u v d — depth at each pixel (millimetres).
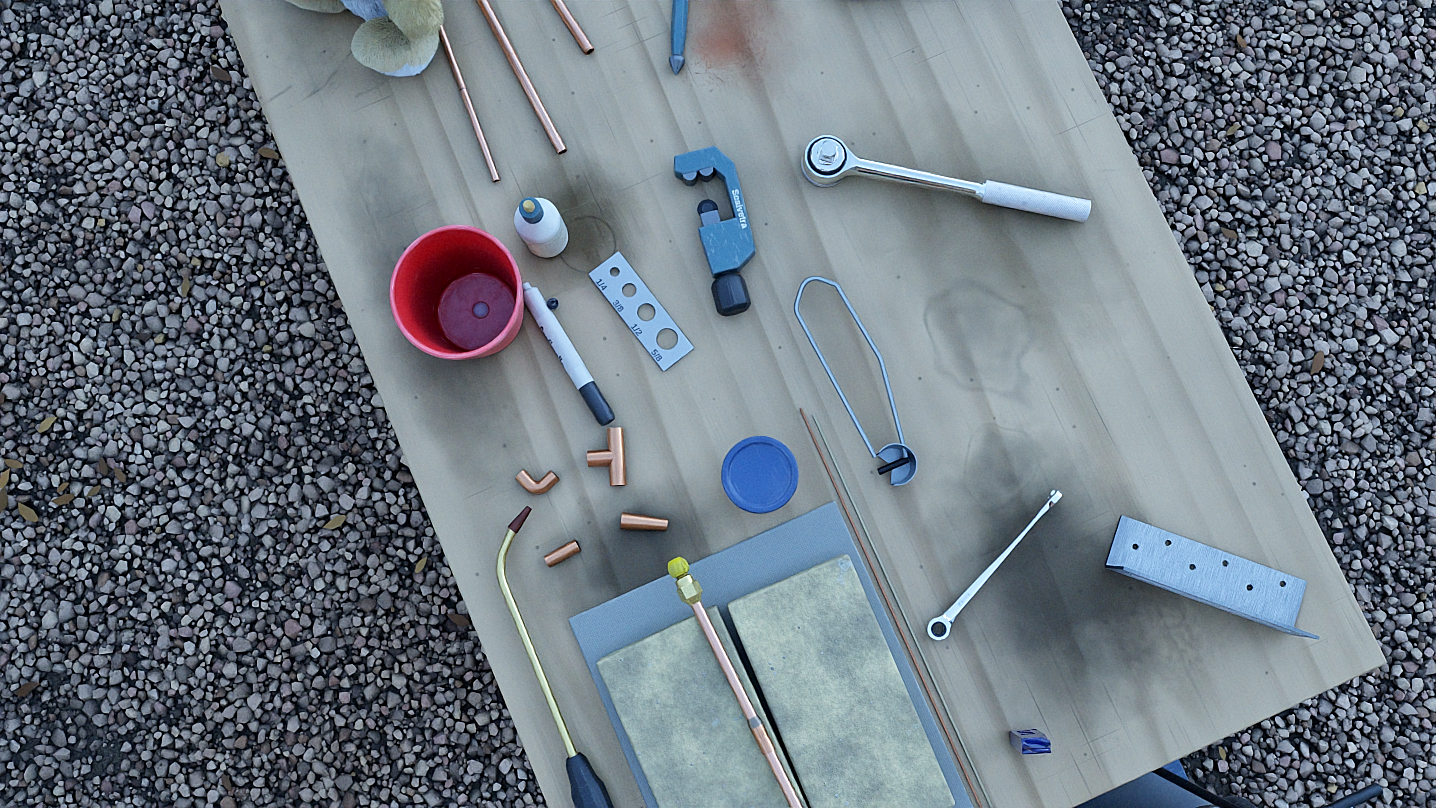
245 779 1797
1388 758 1799
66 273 1889
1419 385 1866
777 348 1007
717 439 998
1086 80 1033
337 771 1808
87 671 1816
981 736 968
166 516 1844
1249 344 1865
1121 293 1010
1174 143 1904
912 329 1008
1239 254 1886
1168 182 1907
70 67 1928
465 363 1007
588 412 1002
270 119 1034
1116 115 1921
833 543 982
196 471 1855
